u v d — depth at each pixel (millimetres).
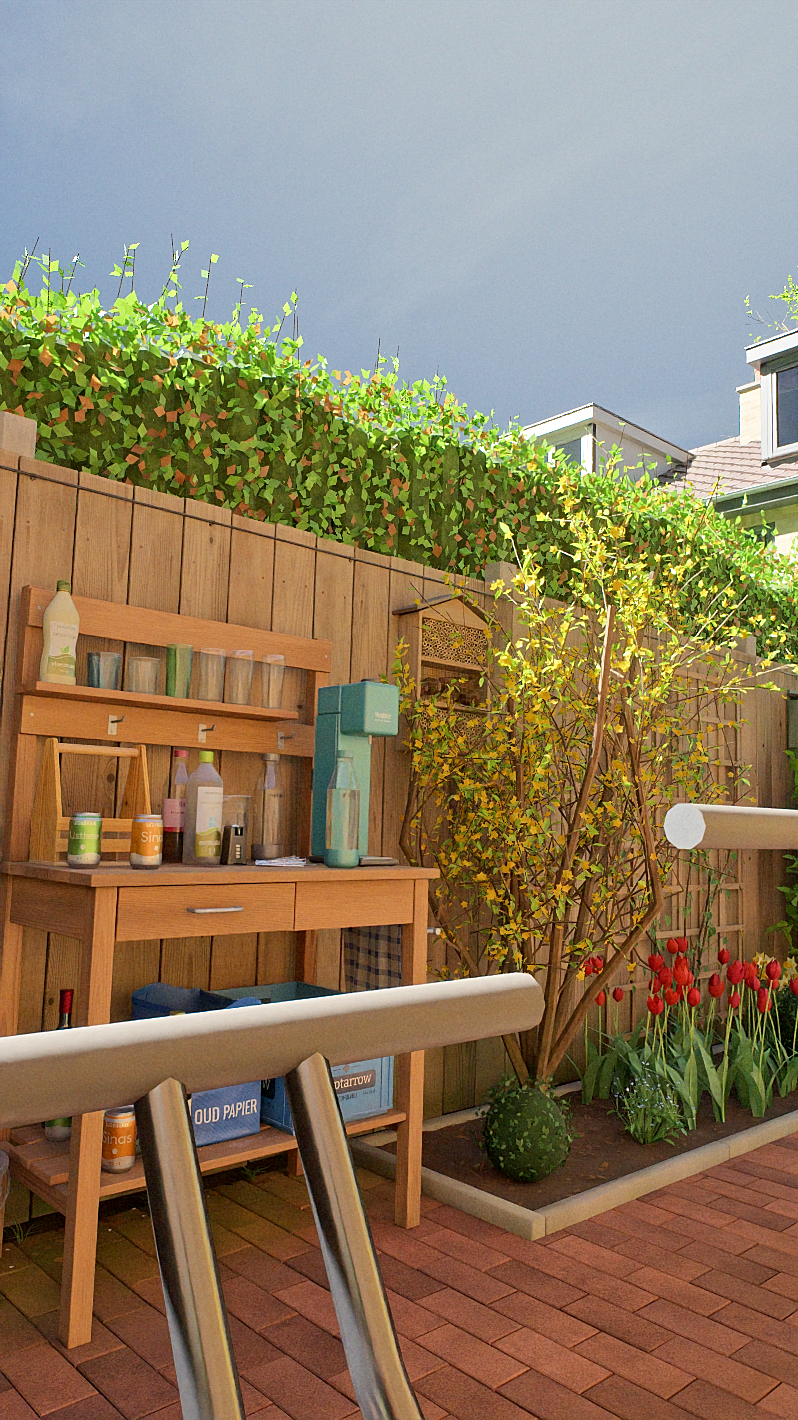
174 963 2534
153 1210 299
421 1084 2393
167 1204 297
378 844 3033
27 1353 1757
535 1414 1622
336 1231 328
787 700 4939
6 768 2273
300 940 2744
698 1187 2671
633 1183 2576
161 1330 1848
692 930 4179
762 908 4645
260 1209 2430
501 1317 1935
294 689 2850
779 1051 3662
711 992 3707
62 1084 290
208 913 2024
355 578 3035
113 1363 1733
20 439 2359
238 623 2733
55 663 2190
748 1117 3246
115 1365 1727
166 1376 1698
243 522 2764
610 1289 2063
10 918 2174
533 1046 2984
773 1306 2011
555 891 2543
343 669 2980
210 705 2422
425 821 3177
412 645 3084
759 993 3572
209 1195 2515
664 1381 1727
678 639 3011
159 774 2538
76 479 2433
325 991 2574
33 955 2289
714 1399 1676
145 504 2546
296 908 2177
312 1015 359
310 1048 353
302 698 2868
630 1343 1853
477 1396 1666
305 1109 346
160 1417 1581
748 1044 3442
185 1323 283
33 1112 286
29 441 2374
